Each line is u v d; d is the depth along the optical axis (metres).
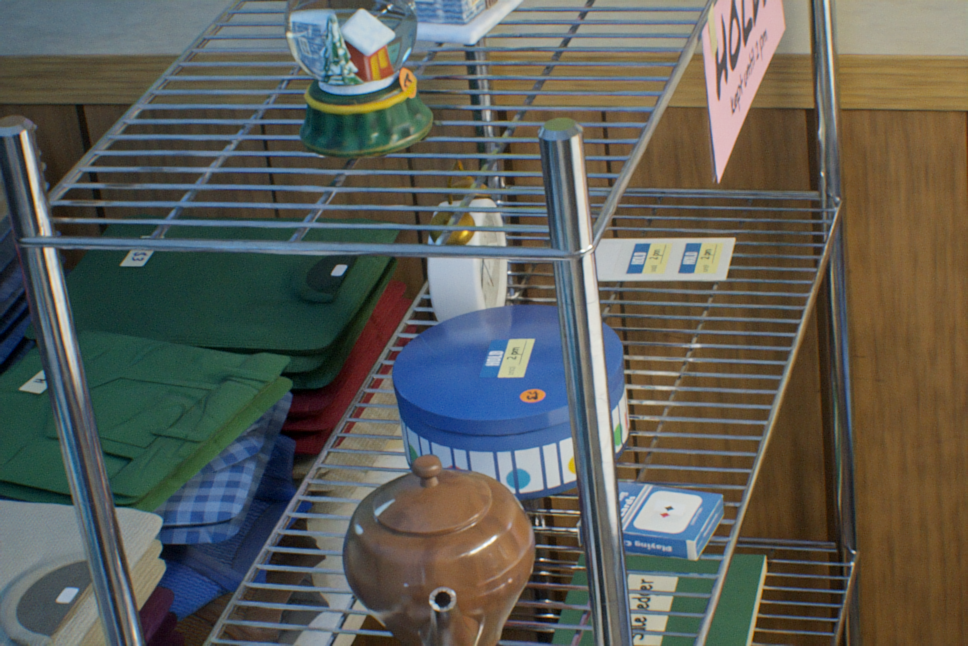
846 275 2.293
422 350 1.918
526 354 1.893
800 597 2.551
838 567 2.454
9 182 1.402
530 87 2.336
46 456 1.961
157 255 2.333
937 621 2.520
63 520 1.813
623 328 2.076
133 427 1.979
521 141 1.464
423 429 1.853
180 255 2.334
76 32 2.448
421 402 1.846
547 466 1.837
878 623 2.541
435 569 1.606
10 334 2.365
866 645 2.559
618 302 2.121
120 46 2.442
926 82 2.224
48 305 1.440
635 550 1.767
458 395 1.849
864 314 2.365
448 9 1.616
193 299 2.246
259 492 2.070
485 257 1.340
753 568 2.405
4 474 1.952
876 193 2.297
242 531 2.036
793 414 2.442
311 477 1.917
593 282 1.339
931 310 2.343
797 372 2.417
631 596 2.386
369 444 2.297
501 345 1.910
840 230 2.266
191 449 1.937
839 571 2.456
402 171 1.442
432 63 1.591
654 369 2.460
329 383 2.217
